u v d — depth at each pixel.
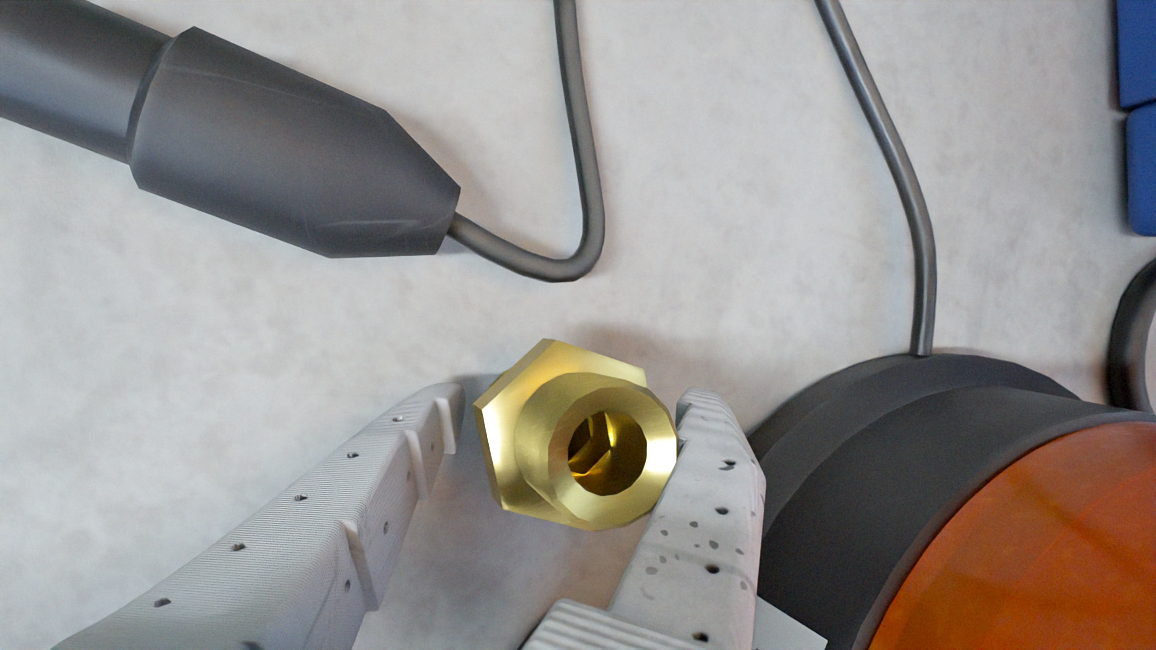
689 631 0.072
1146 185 0.171
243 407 0.120
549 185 0.136
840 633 0.108
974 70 0.169
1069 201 0.179
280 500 0.094
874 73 0.160
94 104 0.095
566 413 0.095
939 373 0.148
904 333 0.164
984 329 0.171
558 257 0.137
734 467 0.096
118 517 0.115
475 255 0.132
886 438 0.132
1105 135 0.183
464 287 0.132
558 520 0.112
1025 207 0.175
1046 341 0.178
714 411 0.109
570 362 0.111
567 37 0.132
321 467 0.100
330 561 0.087
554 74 0.136
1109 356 0.183
